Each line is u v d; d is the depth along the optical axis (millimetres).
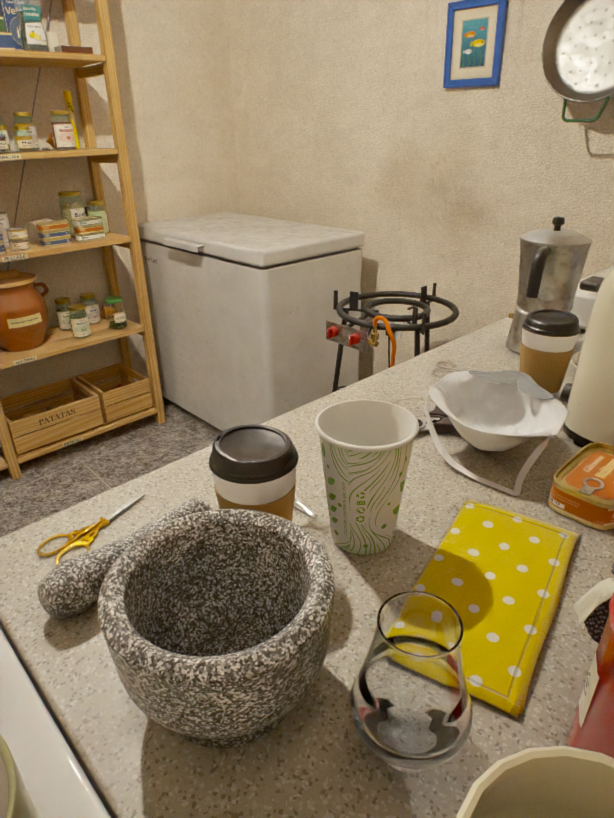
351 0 1997
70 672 361
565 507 495
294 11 2196
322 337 2170
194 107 2517
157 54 2327
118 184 2395
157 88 2374
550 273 778
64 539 480
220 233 2155
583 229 1684
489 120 1782
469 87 1794
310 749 314
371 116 2099
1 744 195
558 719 327
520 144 1737
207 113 2570
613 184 1584
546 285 789
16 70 2000
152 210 2540
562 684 348
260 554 362
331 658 369
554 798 231
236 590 373
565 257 763
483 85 1742
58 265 2332
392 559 453
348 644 379
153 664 259
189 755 312
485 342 897
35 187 2174
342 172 2288
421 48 1867
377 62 2005
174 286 2315
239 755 312
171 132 2482
